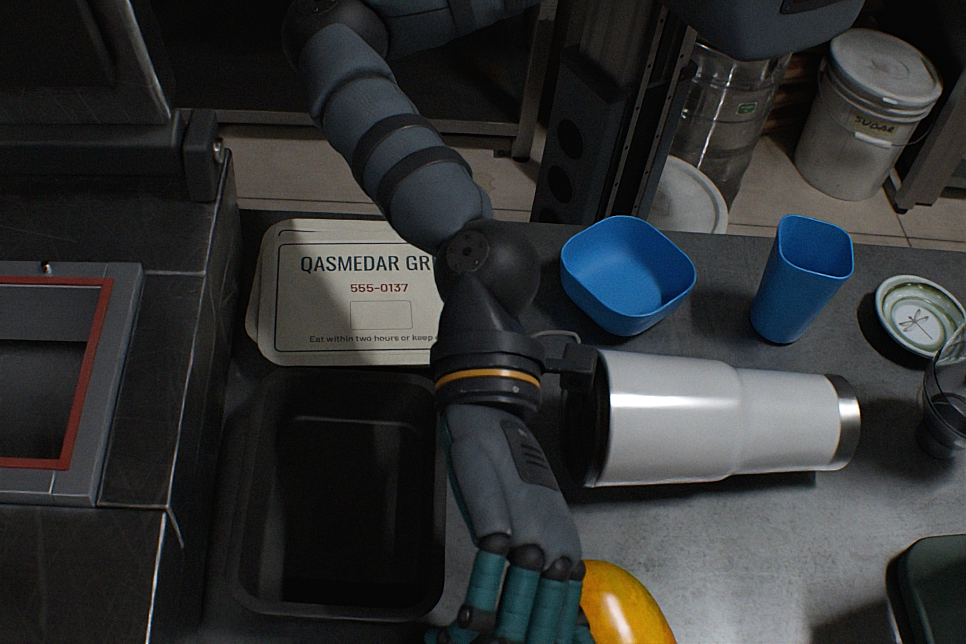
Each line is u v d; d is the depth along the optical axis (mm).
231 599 595
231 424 679
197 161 595
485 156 2231
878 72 2074
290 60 673
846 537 673
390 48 697
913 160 2310
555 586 463
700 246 850
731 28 786
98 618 440
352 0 653
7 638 426
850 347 794
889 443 733
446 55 2291
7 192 614
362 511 646
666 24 986
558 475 683
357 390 670
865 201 2297
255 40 2256
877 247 880
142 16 490
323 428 684
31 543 459
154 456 501
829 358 783
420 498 656
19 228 594
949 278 865
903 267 867
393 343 702
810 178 2300
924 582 630
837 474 708
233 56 2206
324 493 651
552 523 472
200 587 571
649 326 755
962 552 649
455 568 628
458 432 491
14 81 495
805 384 660
